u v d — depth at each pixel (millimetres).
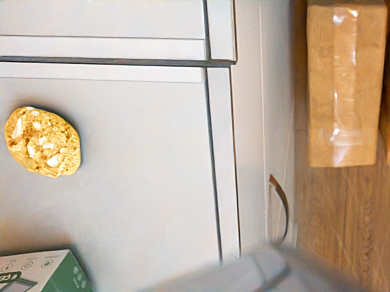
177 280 52
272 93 707
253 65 489
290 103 1201
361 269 1723
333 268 1732
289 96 1149
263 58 578
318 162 1136
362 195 1583
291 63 1199
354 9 969
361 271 1727
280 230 957
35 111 359
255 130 519
